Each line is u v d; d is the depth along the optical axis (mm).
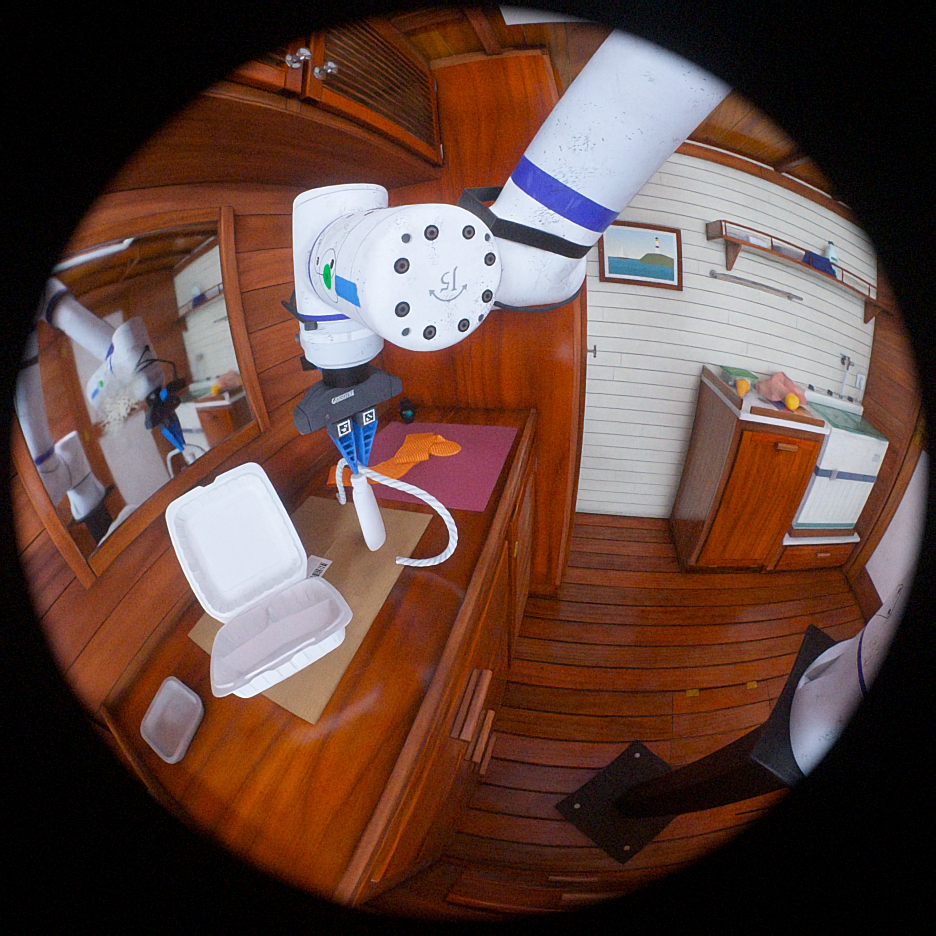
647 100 97
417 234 154
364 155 467
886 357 640
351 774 239
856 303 710
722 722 724
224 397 512
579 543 1715
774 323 1050
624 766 709
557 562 1316
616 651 1146
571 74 504
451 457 809
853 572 912
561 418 1012
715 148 695
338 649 389
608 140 140
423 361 1040
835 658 153
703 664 978
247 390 560
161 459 388
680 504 1593
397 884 208
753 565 1217
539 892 230
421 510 651
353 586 488
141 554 347
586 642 1211
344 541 579
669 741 747
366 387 403
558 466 1098
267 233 517
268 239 526
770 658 865
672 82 75
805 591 1056
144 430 350
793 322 993
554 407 1001
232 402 532
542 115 537
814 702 138
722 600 1217
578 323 854
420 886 231
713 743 665
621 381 1492
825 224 599
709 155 724
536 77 452
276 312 612
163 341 358
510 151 630
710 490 1203
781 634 931
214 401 490
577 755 800
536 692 1051
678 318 1245
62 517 193
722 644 1030
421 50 393
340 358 331
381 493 703
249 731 262
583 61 412
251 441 602
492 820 618
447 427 955
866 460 772
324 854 136
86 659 182
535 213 216
